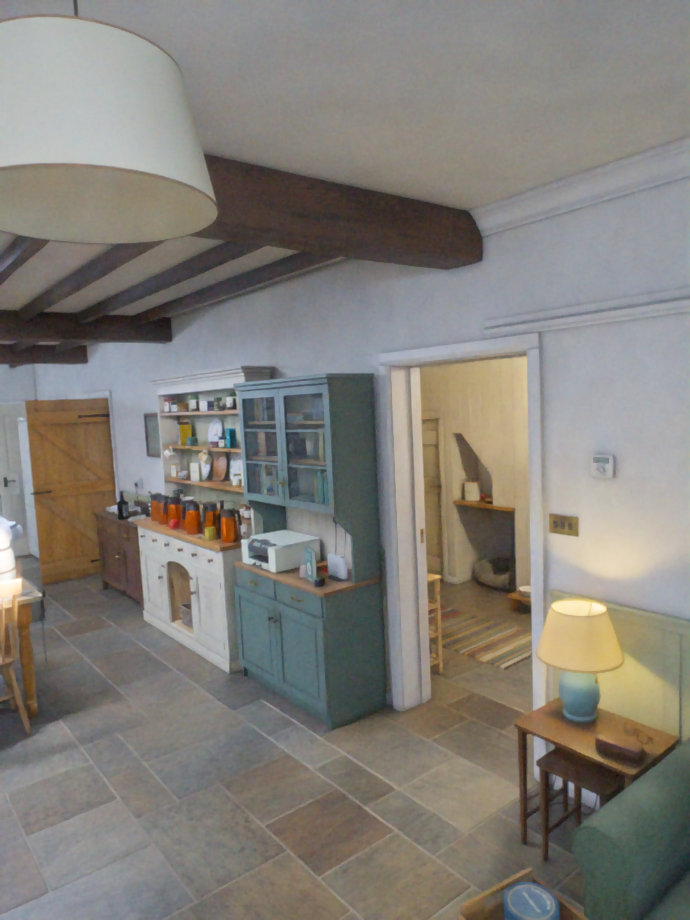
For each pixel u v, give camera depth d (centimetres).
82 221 124.1
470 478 631.9
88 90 88.2
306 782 310.5
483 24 145.6
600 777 234.9
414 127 199.7
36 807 300.3
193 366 553.4
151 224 125.6
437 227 280.8
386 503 368.5
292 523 444.6
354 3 135.7
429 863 252.0
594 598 271.7
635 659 258.9
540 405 282.3
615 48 158.5
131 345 662.7
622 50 159.5
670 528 243.9
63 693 423.2
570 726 250.9
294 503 383.9
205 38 145.9
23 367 984.8
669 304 234.2
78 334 532.3
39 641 523.5
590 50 158.9
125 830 280.9
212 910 233.5
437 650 425.3
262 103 178.9
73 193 122.2
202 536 464.4
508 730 349.5
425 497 651.4
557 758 248.6
